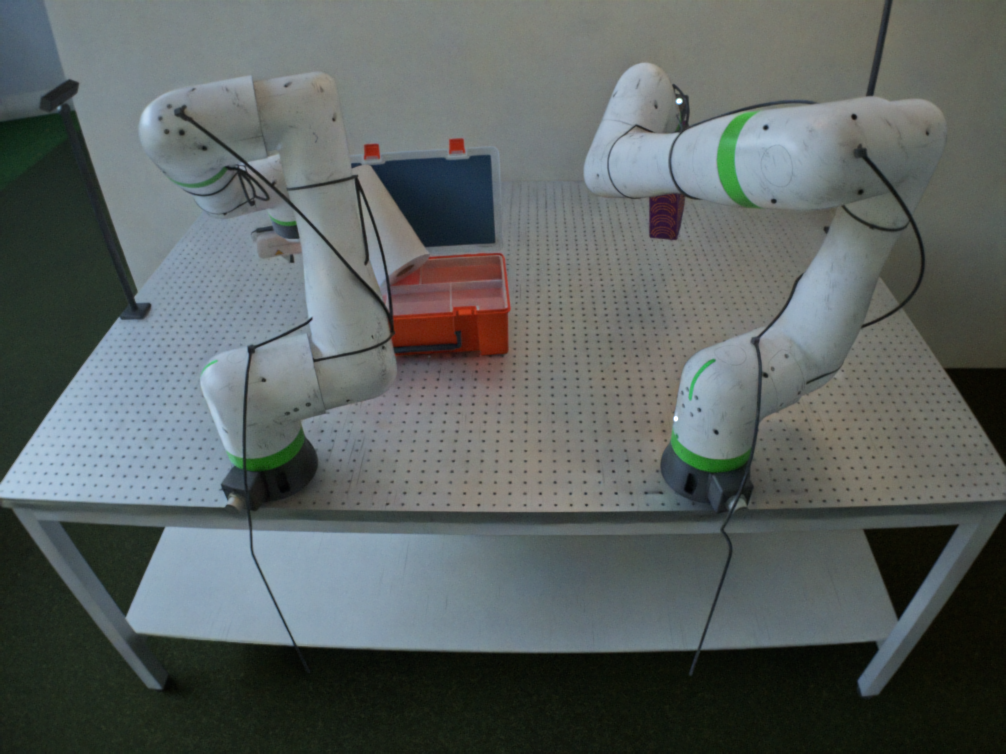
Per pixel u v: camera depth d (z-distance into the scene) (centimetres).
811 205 76.9
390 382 114.4
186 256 184.1
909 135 75.8
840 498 114.1
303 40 189.9
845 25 183.8
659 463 121.7
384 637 156.8
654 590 165.1
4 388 266.9
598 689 169.7
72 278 335.4
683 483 114.7
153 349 151.2
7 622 181.8
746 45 189.4
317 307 106.2
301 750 157.7
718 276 169.2
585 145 210.7
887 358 143.3
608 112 112.7
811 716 160.8
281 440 111.7
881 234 89.9
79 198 416.4
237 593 165.7
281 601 164.1
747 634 154.8
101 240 367.0
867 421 128.4
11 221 397.6
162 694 167.7
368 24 187.4
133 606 162.0
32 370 275.9
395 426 130.4
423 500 116.4
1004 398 249.3
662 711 164.4
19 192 434.6
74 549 134.4
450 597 165.0
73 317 306.7
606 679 171.7
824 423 128.4
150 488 118.9
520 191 208.4
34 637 178.6
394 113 204.5
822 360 106.9
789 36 187.0
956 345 256.8
